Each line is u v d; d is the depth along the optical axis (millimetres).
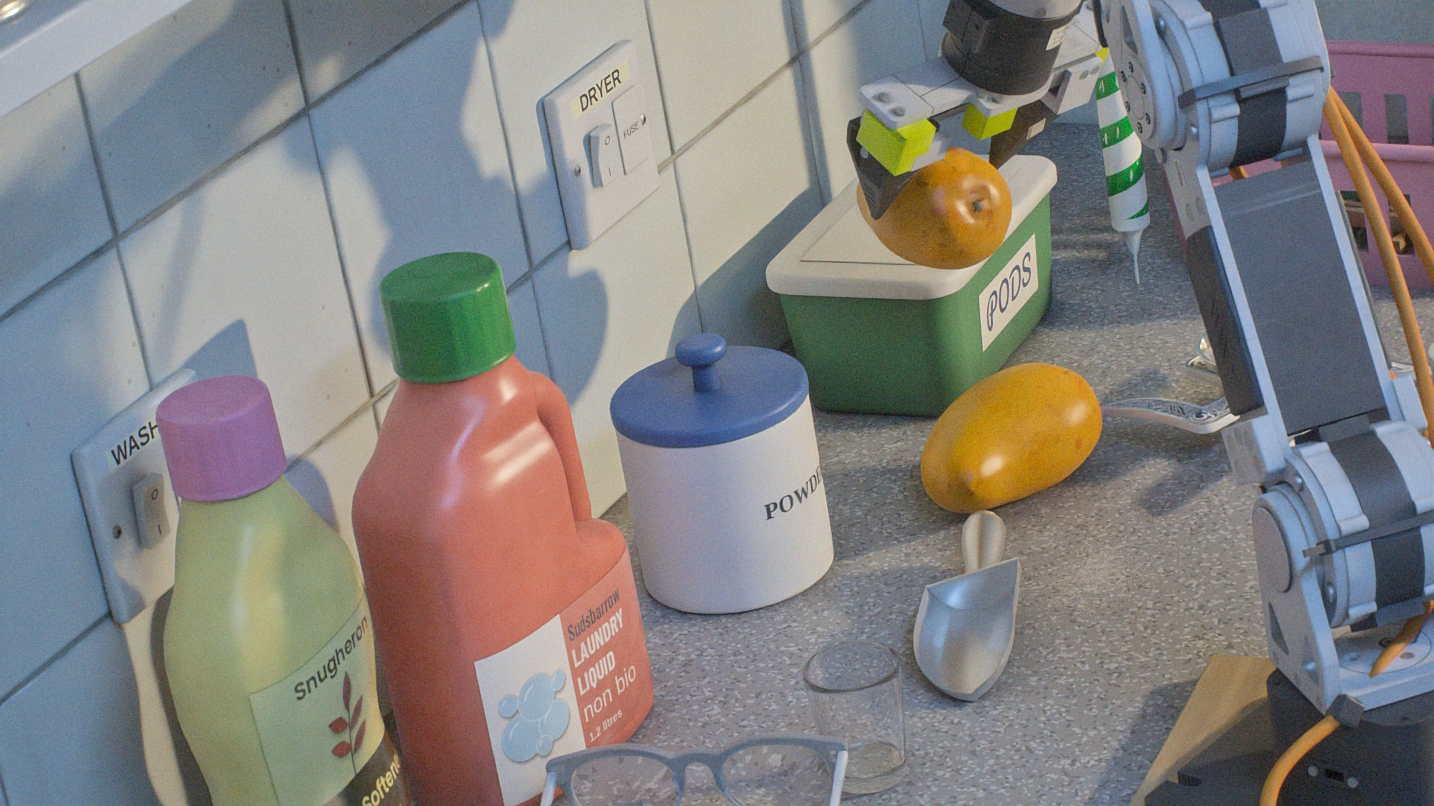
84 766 1676
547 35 1964
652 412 1904
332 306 1815
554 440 1791
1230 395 1613
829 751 1704
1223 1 1583
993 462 1941
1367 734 1578
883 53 2292
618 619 1797
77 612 1665
